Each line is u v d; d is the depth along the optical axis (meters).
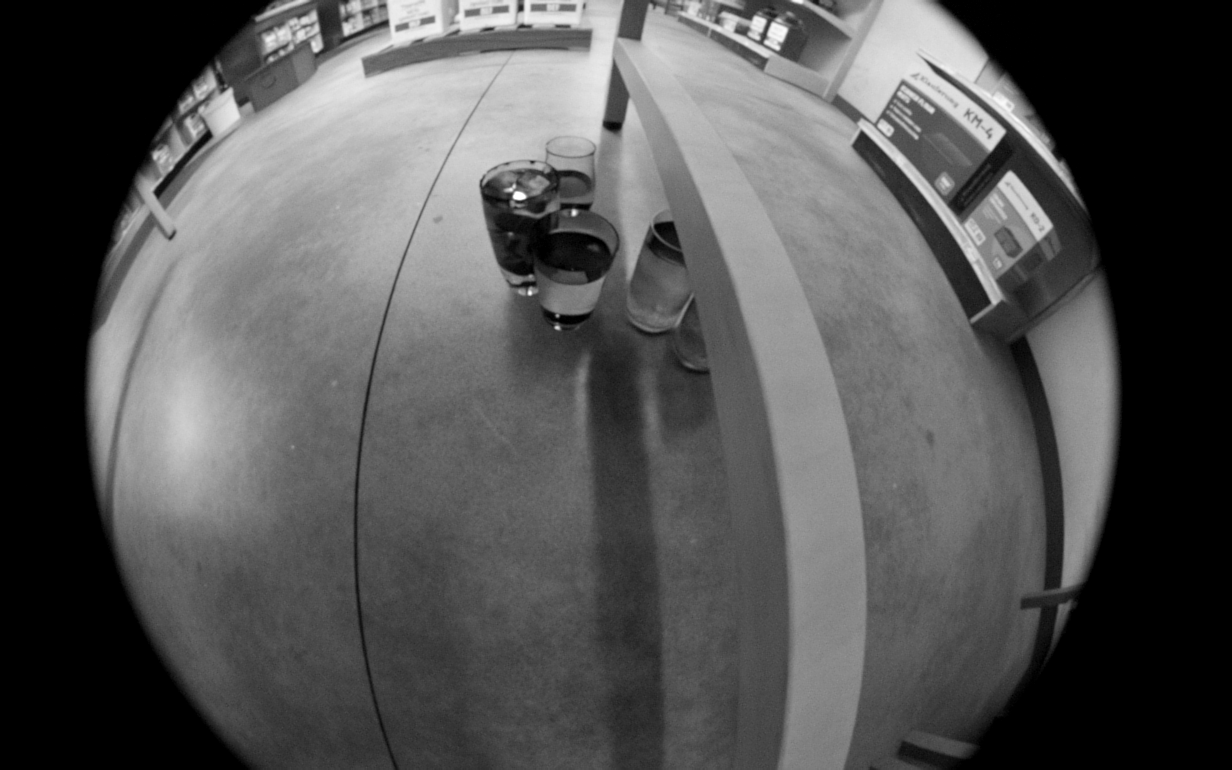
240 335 0.323
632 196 0.495
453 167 0.488
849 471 0.122
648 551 0.309
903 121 0.603
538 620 0.272
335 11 1.151
